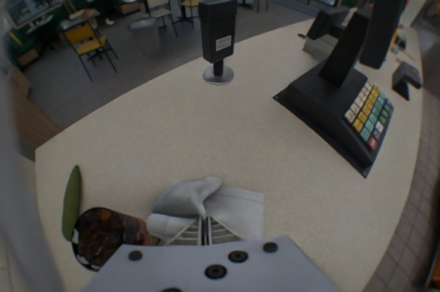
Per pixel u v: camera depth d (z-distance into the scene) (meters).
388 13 0.117
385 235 0.193
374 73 0.475
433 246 0.543
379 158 0.287
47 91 2.137
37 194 0.300
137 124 0.402
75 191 0.281
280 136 0.352
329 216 0.241
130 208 0.285
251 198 0.280
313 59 0.526
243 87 0.451
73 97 1.933
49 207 0.283
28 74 2.722
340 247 0.205
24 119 0.556
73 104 1.846
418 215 0.735
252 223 0.252
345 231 0.219
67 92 2.025
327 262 0.196
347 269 0.180
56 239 0.243
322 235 0.225
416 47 0.683
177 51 2.305
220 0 0.300
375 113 0.299
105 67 2.272
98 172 0.332
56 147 0.380
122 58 2.367
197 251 0.059
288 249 0.051
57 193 0.303
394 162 0.273
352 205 0.243
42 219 0.265
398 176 0.252
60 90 2.087
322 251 0.209
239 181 0.303
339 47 0.289
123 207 0.286
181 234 0.099
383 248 0.180
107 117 0.426
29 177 0.309
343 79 0.321
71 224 0.236
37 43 3.191
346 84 0.352
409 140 0.297
